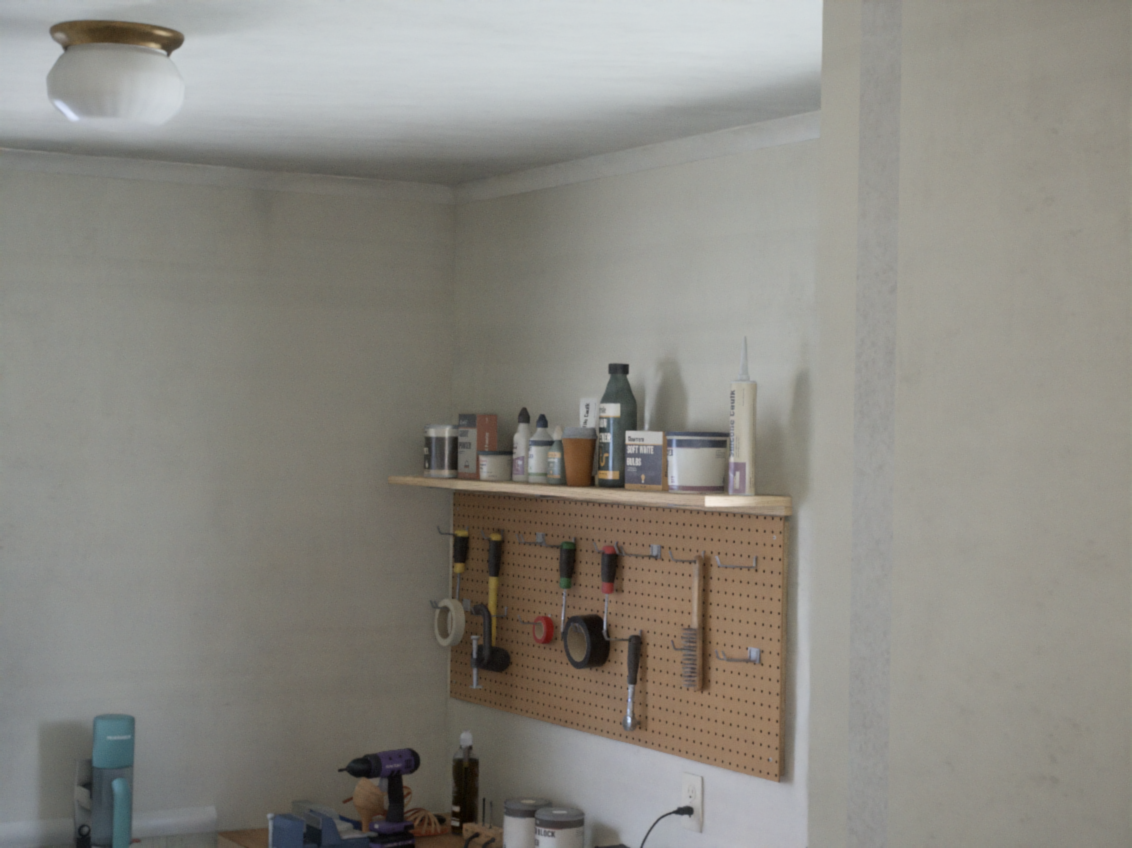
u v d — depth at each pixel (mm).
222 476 4872
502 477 4728
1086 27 1703
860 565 1946
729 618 4084
